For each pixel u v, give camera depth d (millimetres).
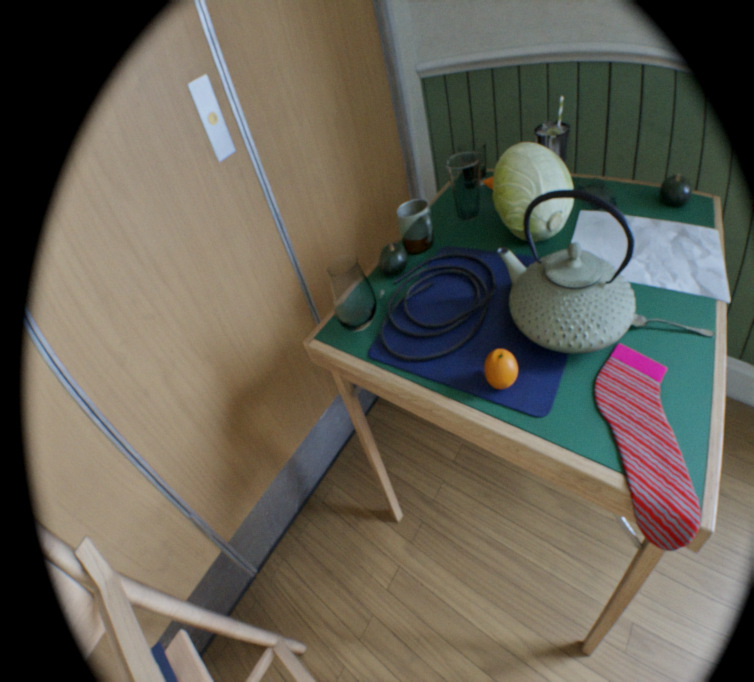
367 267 1325
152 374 791
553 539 1054
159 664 518
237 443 1036
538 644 900
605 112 944
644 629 840
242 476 1077
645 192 768
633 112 895
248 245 921
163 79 645
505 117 1141
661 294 565
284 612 1130
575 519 1069
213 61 720
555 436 466
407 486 1297
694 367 465
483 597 1011
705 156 823
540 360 547
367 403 1520
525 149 688
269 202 937
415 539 1171
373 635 1025
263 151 887
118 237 663
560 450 452
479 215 883
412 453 1378
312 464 1325
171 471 881
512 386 531
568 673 839
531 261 707
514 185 678
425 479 1295
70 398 647
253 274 955
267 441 1128
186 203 764
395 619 1038
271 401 1106
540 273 554
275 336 1062
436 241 859
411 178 1387
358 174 1178
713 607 801
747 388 1068
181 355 841
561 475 457
